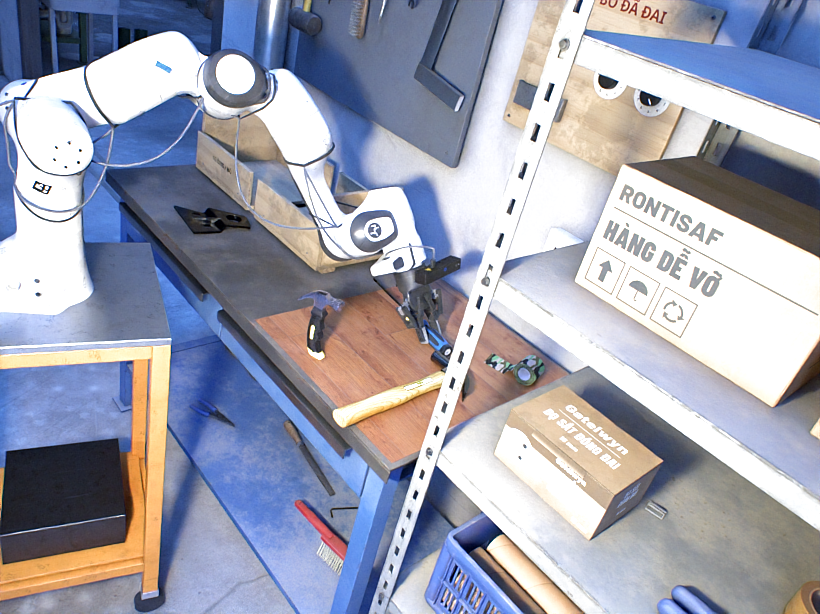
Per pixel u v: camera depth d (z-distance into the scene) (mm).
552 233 1506
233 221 1812
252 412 2160
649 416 1301
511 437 1069
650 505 1080
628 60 721
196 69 1239
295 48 2142
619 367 805
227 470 1936
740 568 1018
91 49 5216
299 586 1676
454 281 1818
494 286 924
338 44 1919
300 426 1423
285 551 1752
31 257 1237
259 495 1886
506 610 1115
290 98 1290
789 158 1155
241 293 1525
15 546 1507
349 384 1335
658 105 1290
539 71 1473
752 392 801
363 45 1842
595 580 935
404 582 1320
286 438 2097
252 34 2309
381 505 1280
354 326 1513
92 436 2177
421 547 1861
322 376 1337
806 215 852
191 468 2156
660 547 1016
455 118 1646
